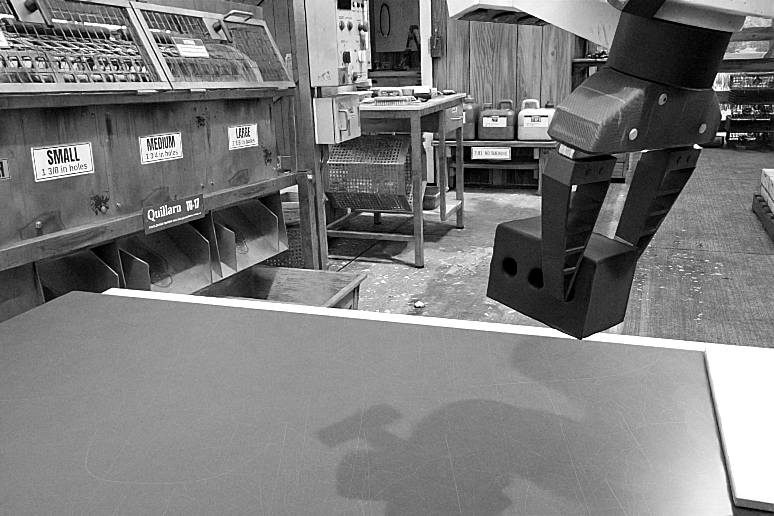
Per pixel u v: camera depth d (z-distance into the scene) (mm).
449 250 4043
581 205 371
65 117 1816
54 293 1959
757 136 7123
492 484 577
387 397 727
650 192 417
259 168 2735
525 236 430
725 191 5289
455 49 5534
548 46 5283
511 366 786
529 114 5236
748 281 3347
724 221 4440
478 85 5552
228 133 2518
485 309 3123
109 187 1981
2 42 1633
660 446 621
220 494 578
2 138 1644
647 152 415
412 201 3993
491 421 673
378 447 637
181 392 755
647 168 416
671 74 346
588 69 6337
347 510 551
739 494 536
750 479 553
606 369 770
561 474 587
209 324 943
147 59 2124
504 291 449
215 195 2404
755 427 626
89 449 652
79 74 2031
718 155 6883
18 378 804
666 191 423
